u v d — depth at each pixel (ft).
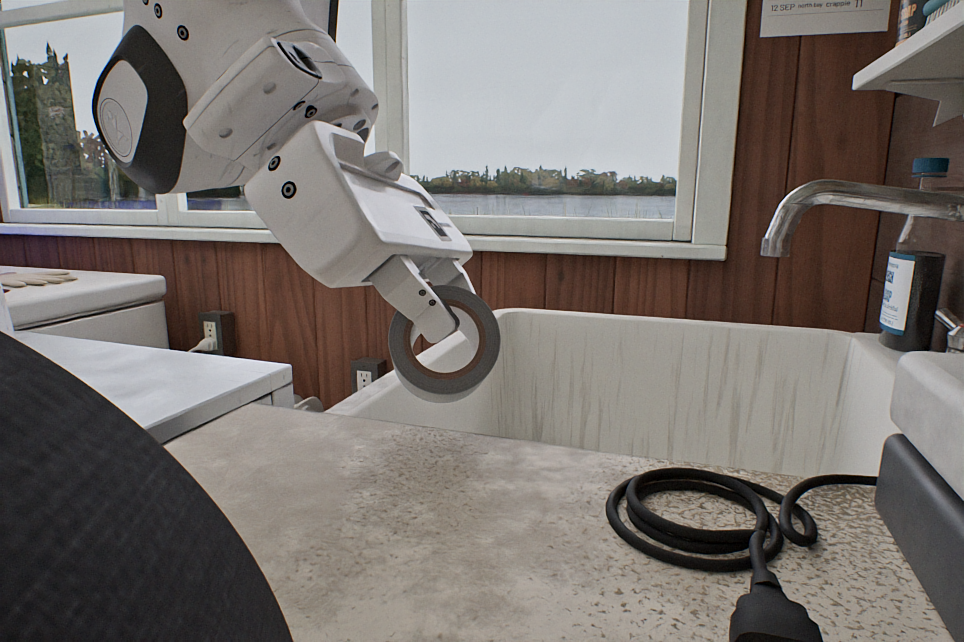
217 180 1.430
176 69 1.199
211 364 1.698
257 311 4.801
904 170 2.980
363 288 4.449
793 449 2.806
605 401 3.057
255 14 1.135
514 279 4.065
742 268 3.595
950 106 2.183
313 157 0.912
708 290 3.683
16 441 0.182
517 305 4.095
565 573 0.783
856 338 2.581
